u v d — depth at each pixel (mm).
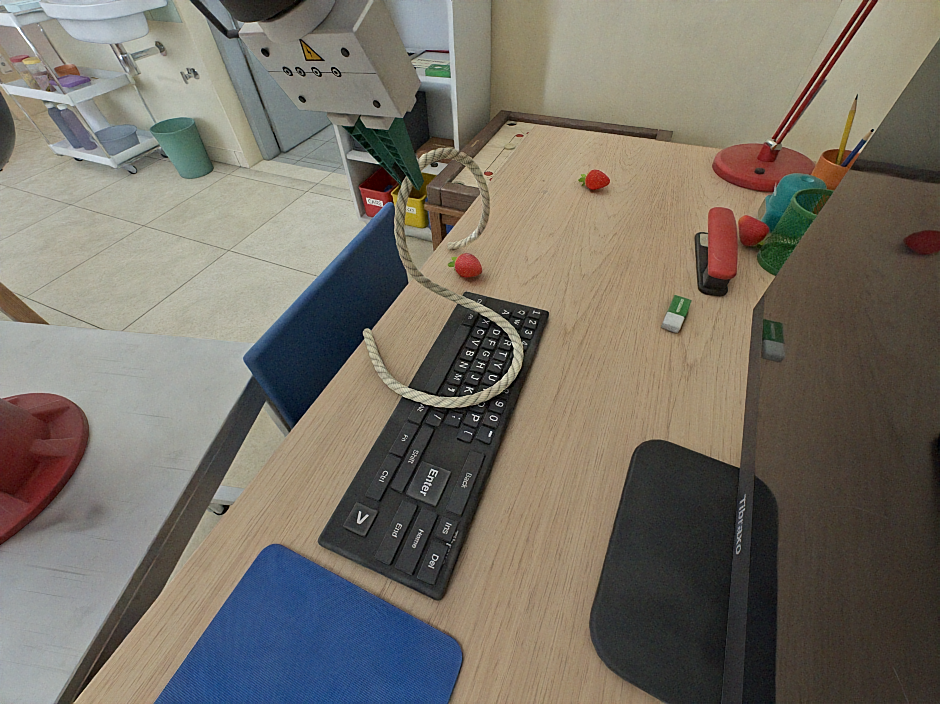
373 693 303
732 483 385
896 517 156
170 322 1666
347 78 307
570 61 1472
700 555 346
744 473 304
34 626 353
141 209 2269
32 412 466
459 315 545
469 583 351
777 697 185
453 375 476
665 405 459
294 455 436
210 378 524
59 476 432
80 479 440
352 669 313
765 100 1331
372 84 301
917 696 125
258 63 2318
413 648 320
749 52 1267
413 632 326
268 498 406
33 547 396
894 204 234
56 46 2494
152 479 437
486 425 433
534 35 1461
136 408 497
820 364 251
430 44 1602
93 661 346
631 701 298
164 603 350
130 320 1683
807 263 326
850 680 151
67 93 2162
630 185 777
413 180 428
